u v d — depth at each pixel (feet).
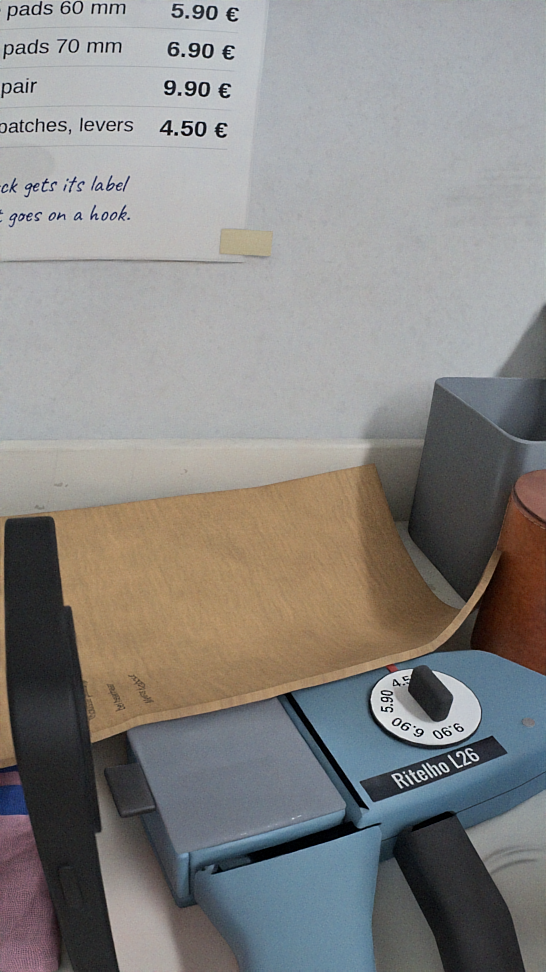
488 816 0.963
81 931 0.506
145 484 1.593
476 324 1.671
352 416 1.716
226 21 1.252
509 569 1.203
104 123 1.304
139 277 1.472
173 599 1.268
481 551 1.413
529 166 1.514
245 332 1.573
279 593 1.352
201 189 1.407
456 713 0.980
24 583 0.510
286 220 1.478
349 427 1.728
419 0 1.296
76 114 1.283
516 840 0.948
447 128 1.444
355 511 1.617
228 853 0.790
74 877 0.464
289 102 1.362
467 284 1.621
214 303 1.530
